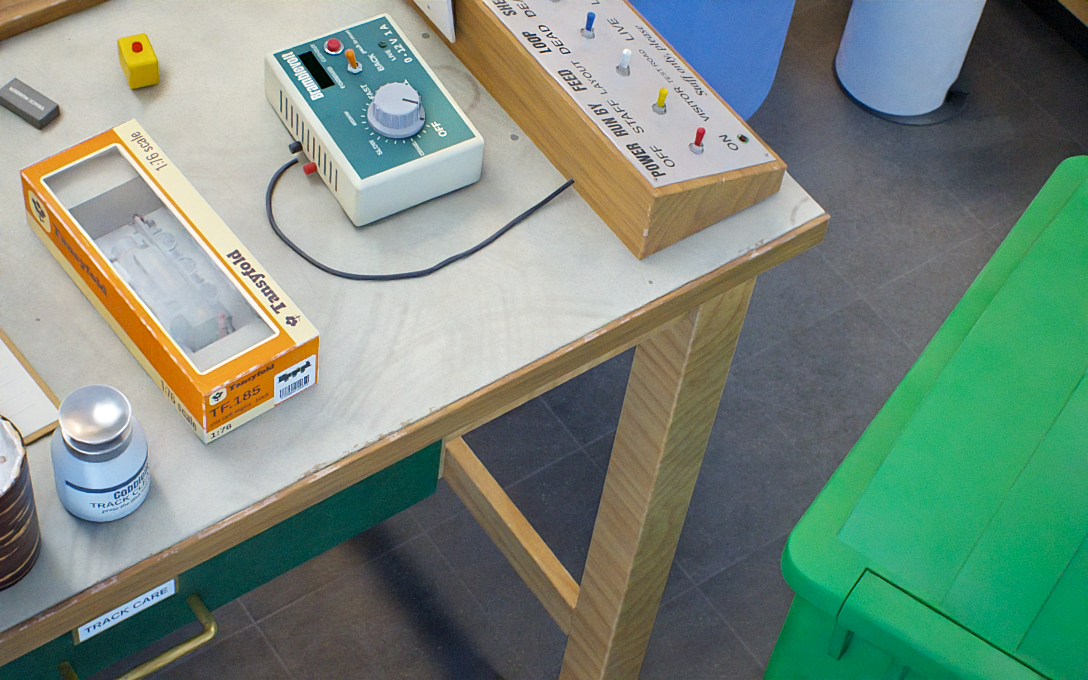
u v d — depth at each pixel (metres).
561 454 2.469
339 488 1.446
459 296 1.527
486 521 2.235
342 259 1.537
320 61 1.584
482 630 2.314
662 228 1.550
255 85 1.633
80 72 1.621
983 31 2.997
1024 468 1.517
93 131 1.586
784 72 2.901
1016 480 1.512
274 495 1.406
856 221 2.746
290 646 2.276
